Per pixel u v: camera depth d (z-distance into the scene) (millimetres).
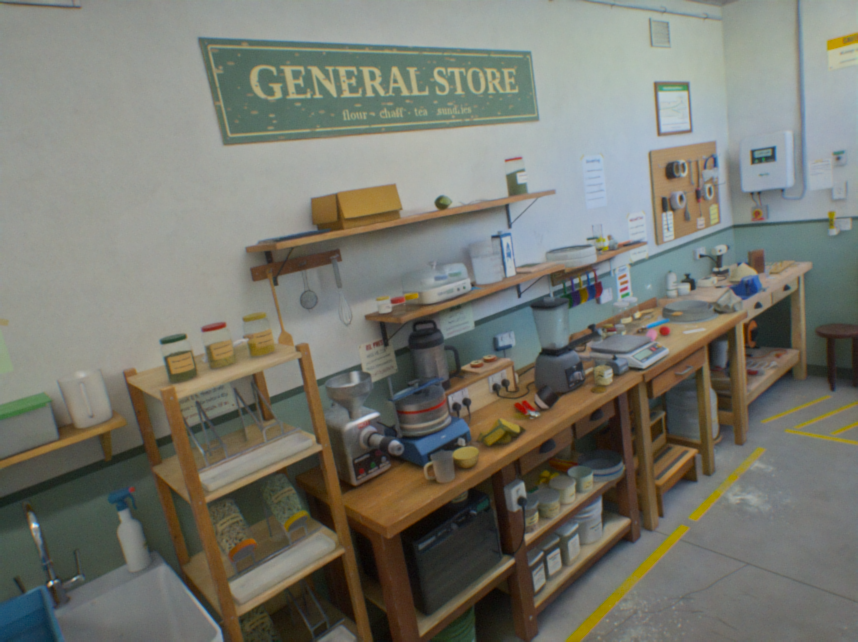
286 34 2085
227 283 1994
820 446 3451
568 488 2494
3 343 1595
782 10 4008
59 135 1655
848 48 3787
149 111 1805
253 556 1782
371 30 2318
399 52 2401
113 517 1801
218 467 1688
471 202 2634
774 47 4100
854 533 2669
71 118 1672
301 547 1880
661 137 3828
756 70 4220
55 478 1694
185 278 1903
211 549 1573
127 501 1824
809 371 4482
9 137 1581
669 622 2339
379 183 2383
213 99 1924
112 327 1771
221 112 1940
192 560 1929
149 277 1831
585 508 2637
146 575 1758
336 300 2280
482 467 2018
